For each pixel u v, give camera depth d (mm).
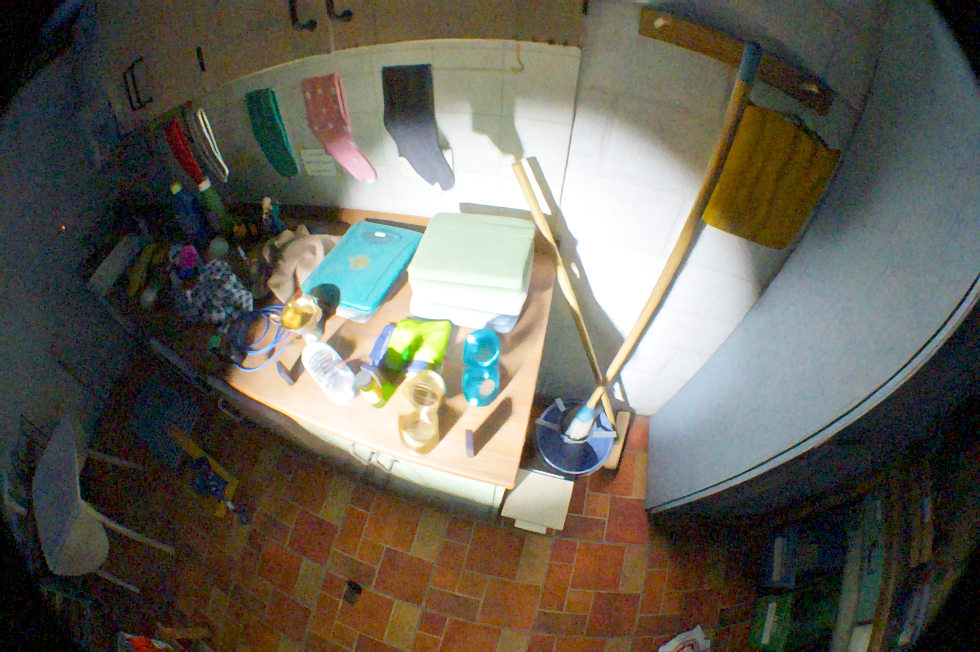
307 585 959
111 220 1179
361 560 1079
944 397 216
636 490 1308
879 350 324
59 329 784
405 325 718
